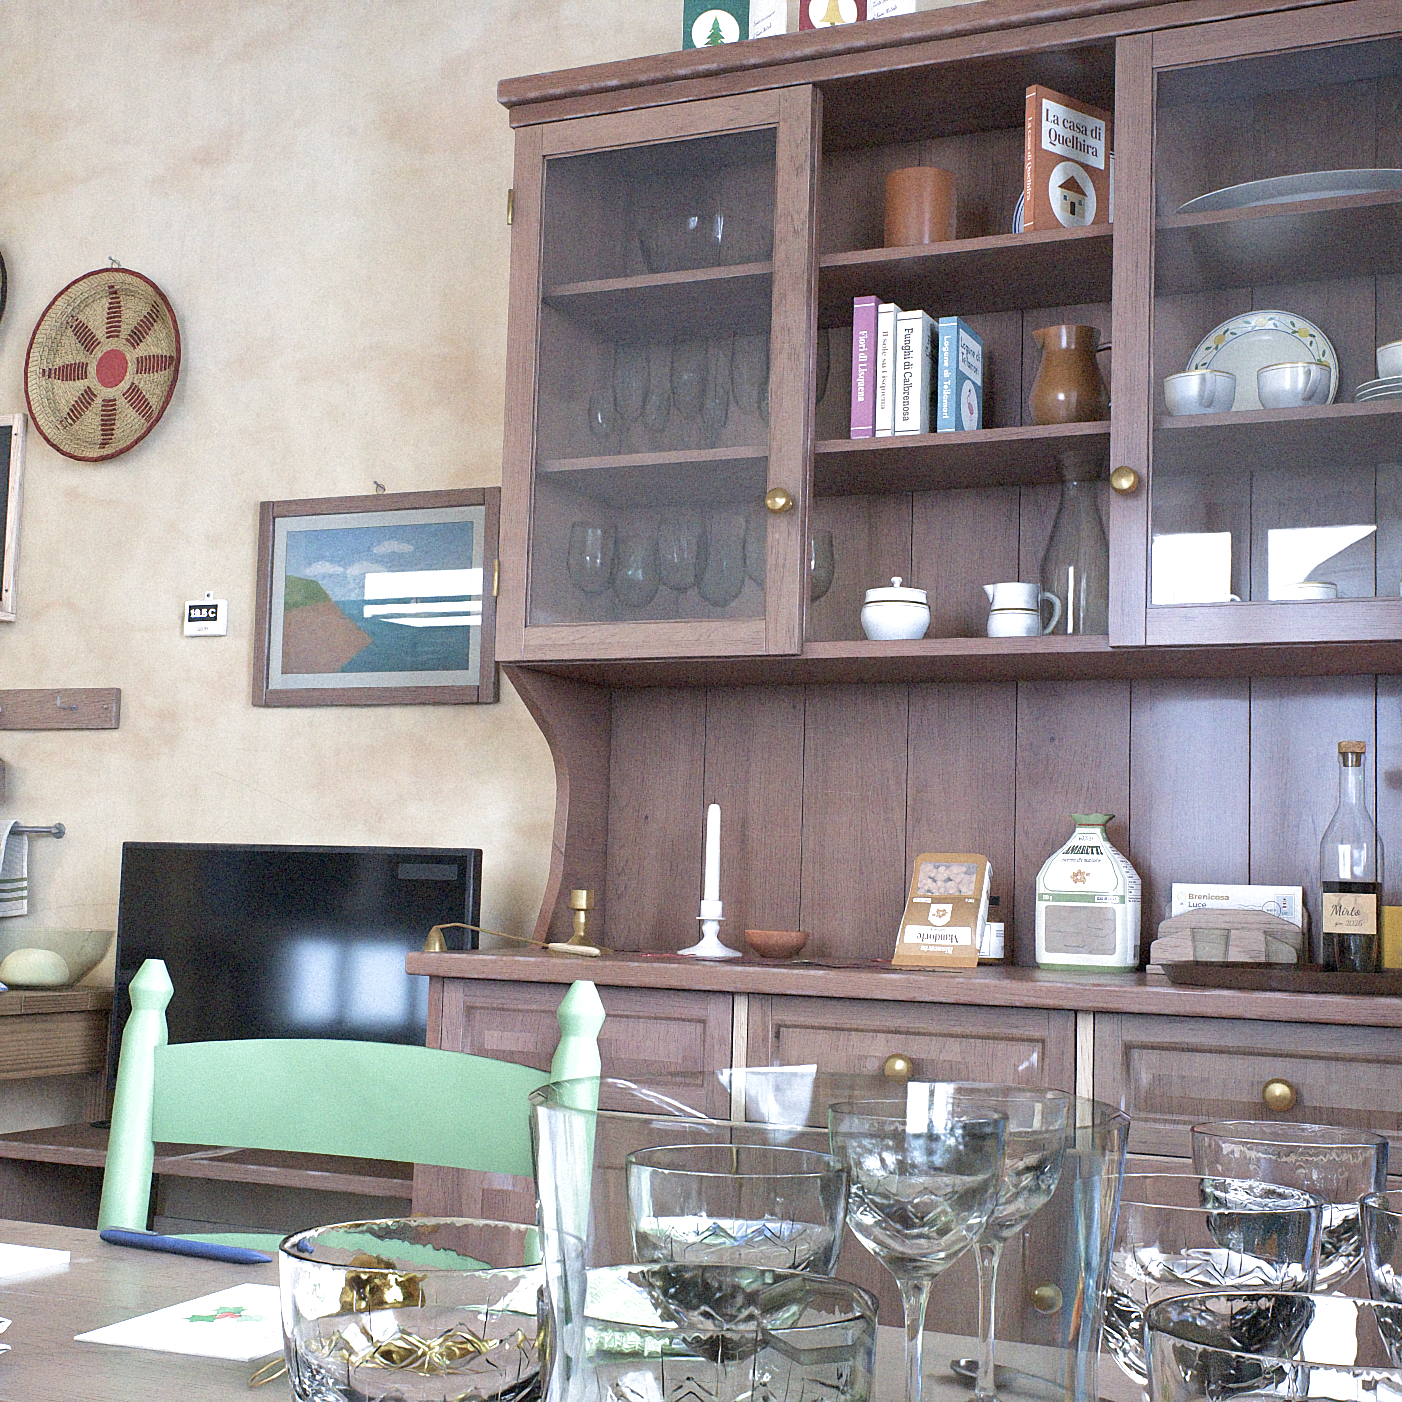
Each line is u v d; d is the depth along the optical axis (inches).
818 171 104.42
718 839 110.37
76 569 137.93
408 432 127.72
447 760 124.16
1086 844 103.25
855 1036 92.74
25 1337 39.12
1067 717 107.78
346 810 126.89
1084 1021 88.20
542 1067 99.30
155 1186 128.30
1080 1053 88.14
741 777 115.33
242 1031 118.87
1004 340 111.32
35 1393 34.95
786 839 113.81
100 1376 36.24
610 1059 97.57
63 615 138.01
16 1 145.30
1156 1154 86.93
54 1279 44.73
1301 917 100.72
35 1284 44.14
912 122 111.96
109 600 136.47
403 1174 105.62
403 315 128.75
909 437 101.46
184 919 121.41
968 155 113.27
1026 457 103.13
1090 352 101.80
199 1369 36.92
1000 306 110.49
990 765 109.29
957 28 100.00
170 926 121.80
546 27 126.35
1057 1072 88.40
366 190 130.90
